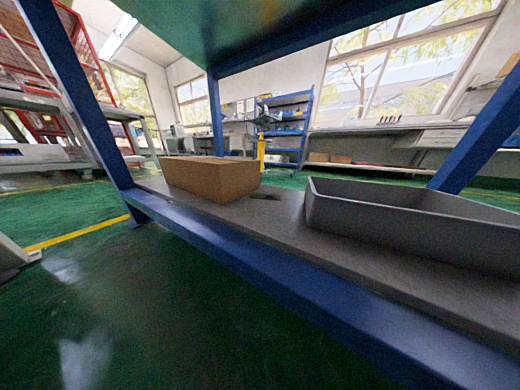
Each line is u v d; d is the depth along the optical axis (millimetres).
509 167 1441
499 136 294
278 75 2295
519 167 1408
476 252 132
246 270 163
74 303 240
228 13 374
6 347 186
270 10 362
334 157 1997
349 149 2167
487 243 125
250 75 2545
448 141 1210
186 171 328
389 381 167
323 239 184
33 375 164
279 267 153
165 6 361
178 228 242
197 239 212
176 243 399
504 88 282
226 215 243
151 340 196
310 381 165
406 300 118
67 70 285
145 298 251
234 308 239
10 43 1012
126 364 174
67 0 1783
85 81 310
